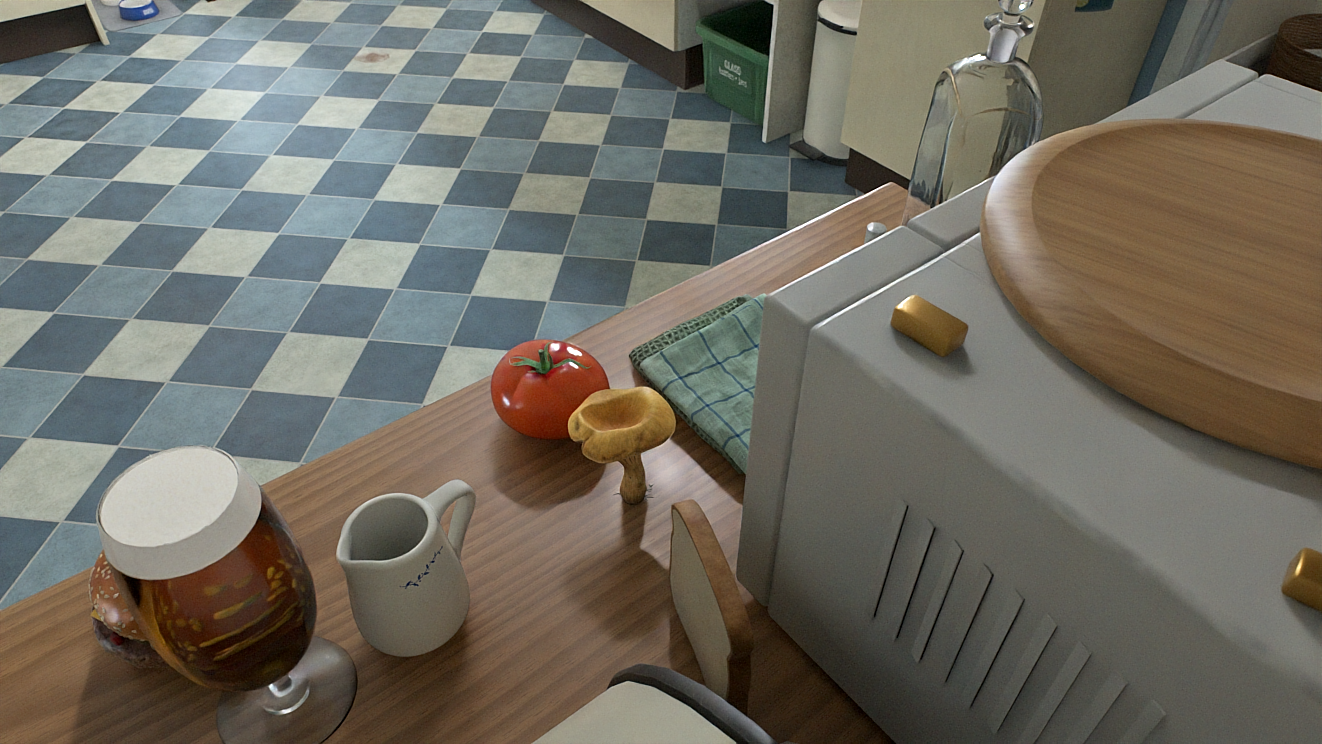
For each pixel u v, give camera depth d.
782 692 0.569
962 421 0.380
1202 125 0.527
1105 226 0.453
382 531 0.574
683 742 0.382
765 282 0.874
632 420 0.633
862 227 0.943
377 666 0.579
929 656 0.462
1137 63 2.382
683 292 0.862
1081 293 0.412
